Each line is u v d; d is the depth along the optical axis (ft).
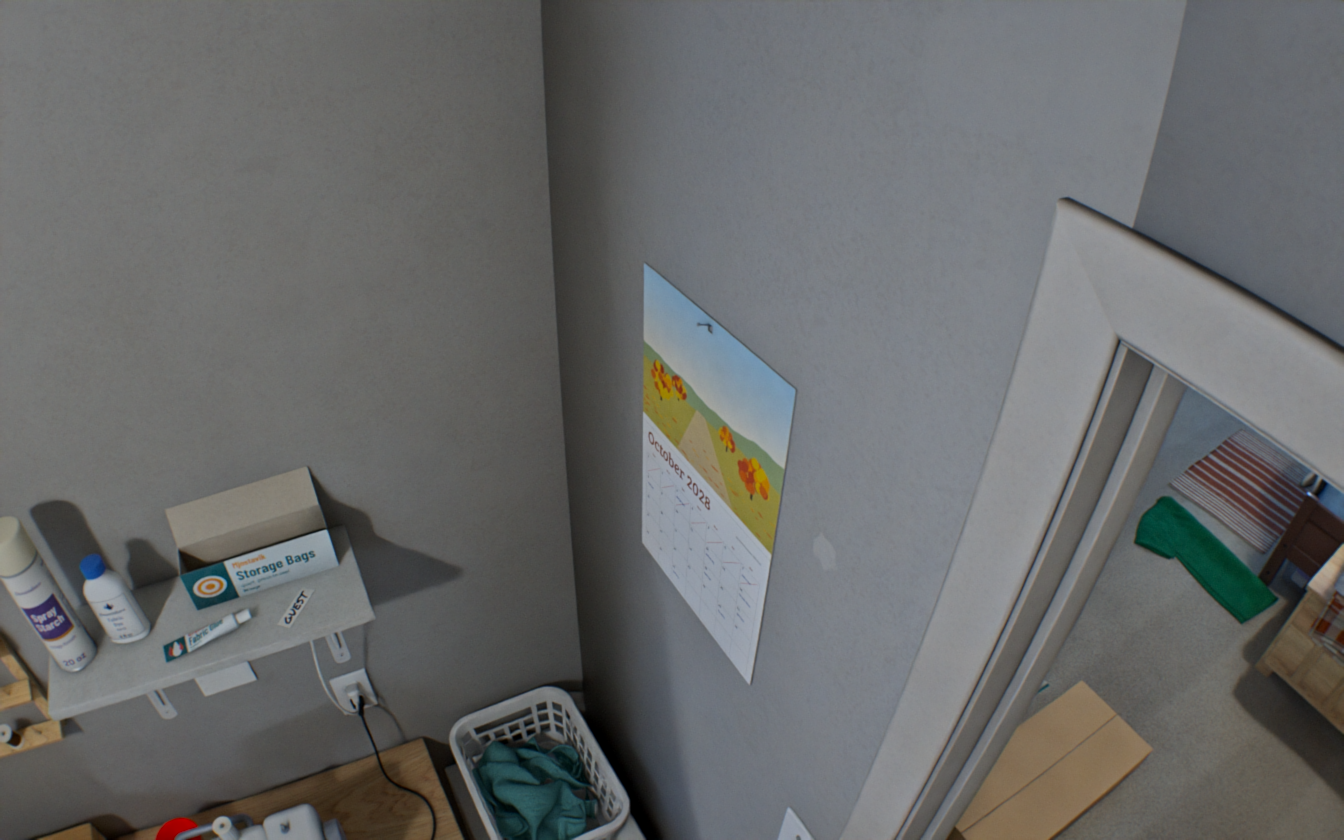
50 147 2.502
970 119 1.472
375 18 2.871
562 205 3.552
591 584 4.847
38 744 3.604
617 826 4.644
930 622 1.956
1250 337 1.036
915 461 1.928
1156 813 6.860
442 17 2.992
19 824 4.014
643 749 4.906
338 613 3.598
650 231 2.860
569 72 3.086
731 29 2.073
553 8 3.046
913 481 1.955
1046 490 1.530
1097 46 1.166
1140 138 1.154
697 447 2.990
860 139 1.774
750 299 2.402
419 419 3.980
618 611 4.507
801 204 2.047
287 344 3.429
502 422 4.237
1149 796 7.028
